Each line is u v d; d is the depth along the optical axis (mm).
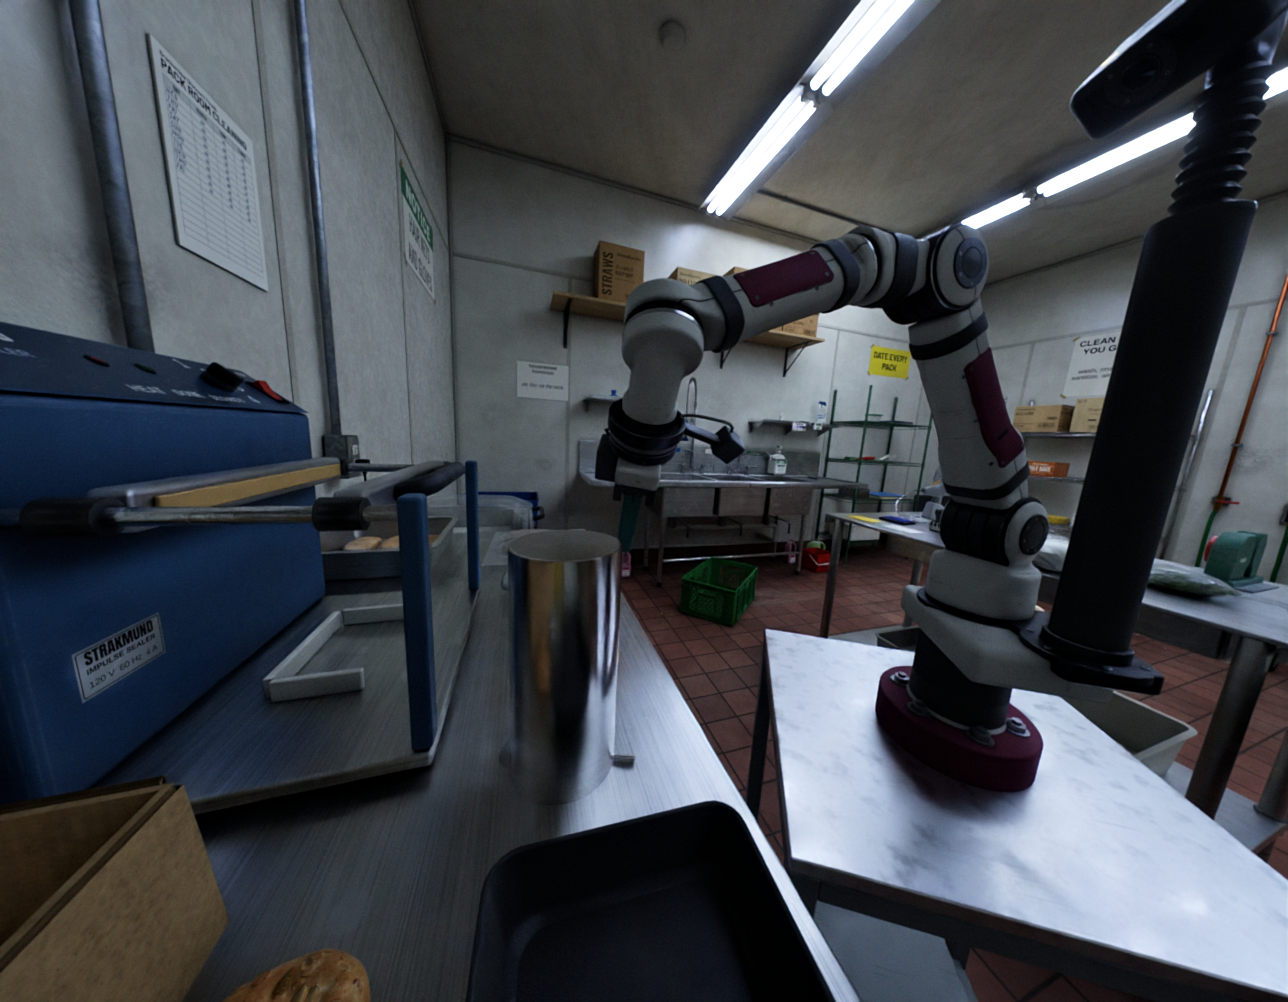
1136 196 2770
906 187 2814
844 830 367
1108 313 3442
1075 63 1868
